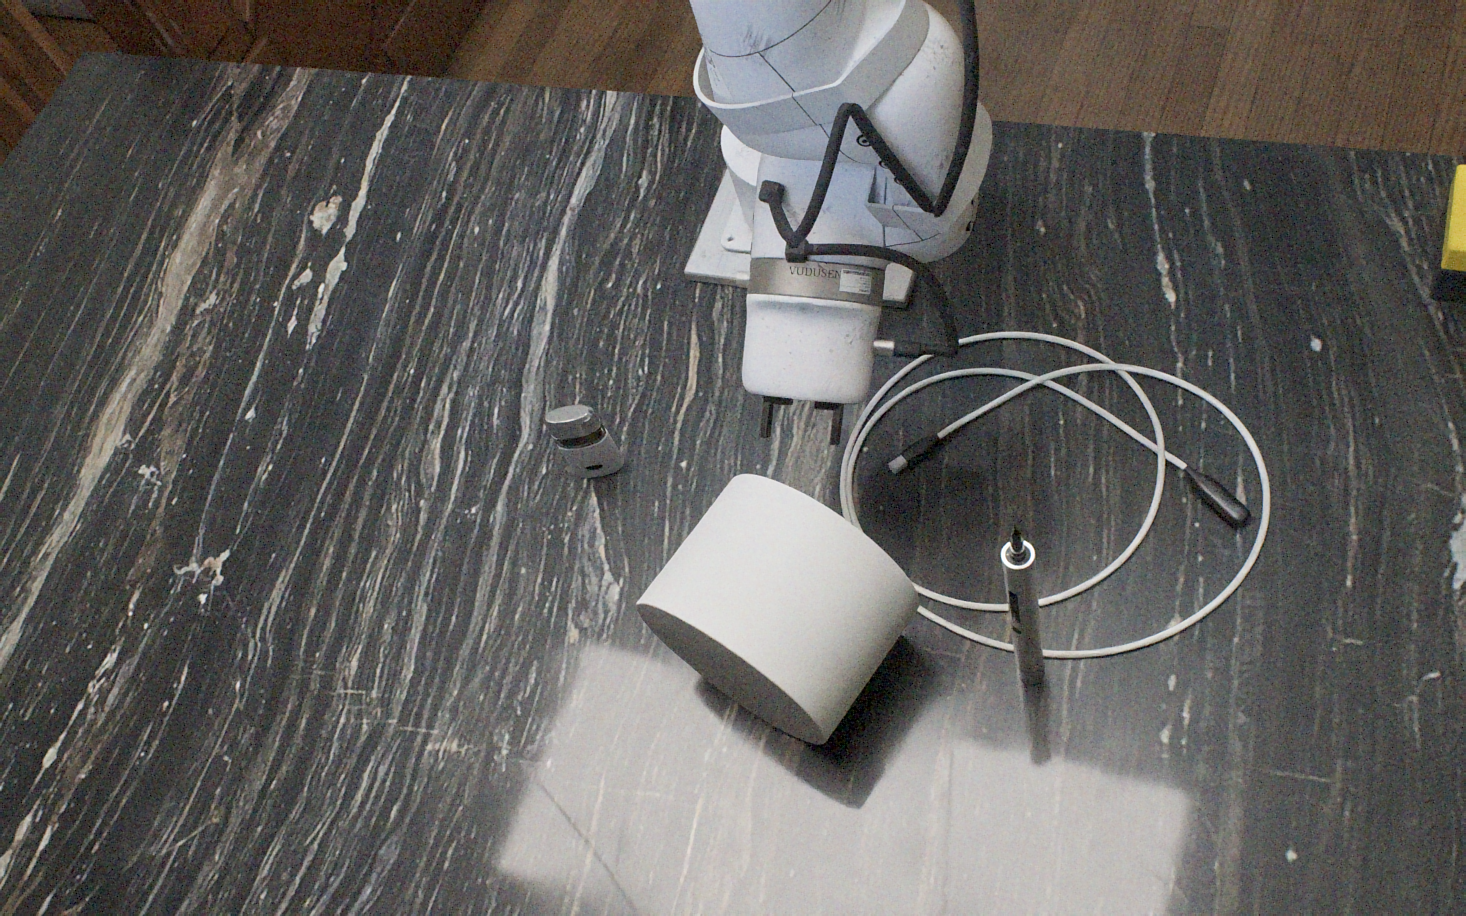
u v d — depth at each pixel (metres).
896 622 0.745
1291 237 0.897
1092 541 0.820
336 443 1.005
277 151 1.194
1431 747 0.715
